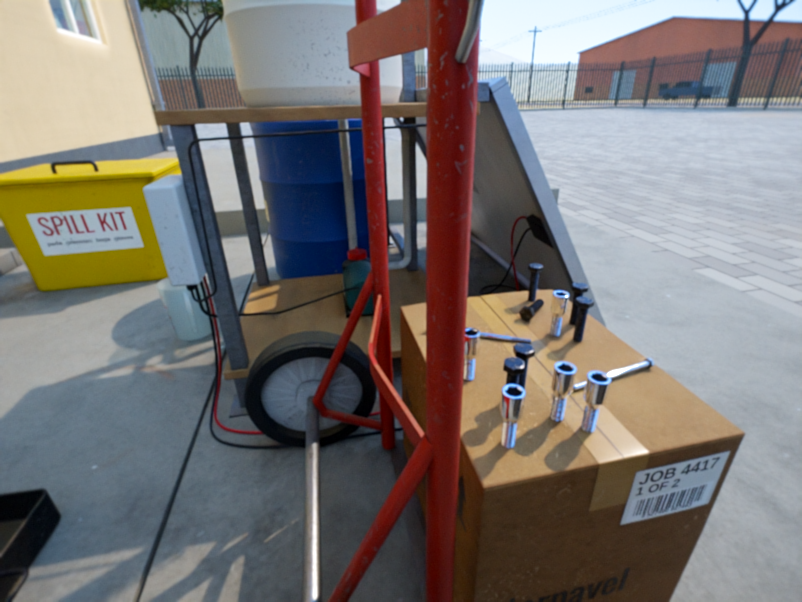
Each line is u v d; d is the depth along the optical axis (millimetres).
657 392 426
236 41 703
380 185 530
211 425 789
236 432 783
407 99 1045
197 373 964
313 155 1170
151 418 828
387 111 657
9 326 1197
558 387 371
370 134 501
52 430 804
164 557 571
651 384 439
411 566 552
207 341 1094
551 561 392
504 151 860
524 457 353
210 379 942
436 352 257
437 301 241
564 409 387
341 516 622
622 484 364
